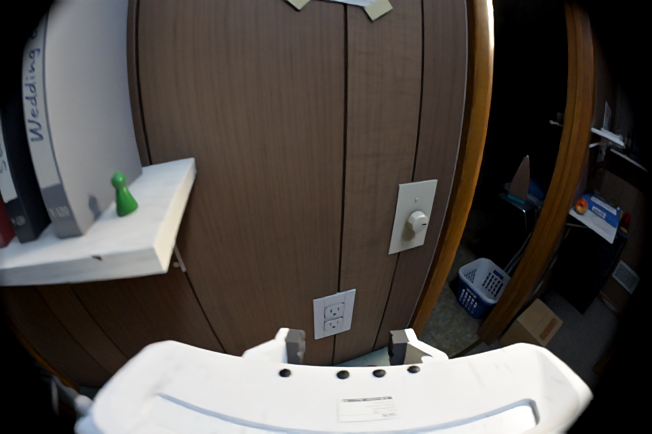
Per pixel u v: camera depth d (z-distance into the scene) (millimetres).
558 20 933
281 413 64
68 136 82
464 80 270
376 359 496
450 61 251
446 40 235
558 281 1414
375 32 212
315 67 214
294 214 281
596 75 442
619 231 800
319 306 366
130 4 123
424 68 246
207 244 262
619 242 794
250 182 247
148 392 61
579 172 624
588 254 1110
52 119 66
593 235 1064
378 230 335
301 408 67
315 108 234
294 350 127
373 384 78
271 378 84
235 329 339
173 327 301
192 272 271
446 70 255
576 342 923
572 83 537
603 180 1145
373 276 377
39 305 197
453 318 1466
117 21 105
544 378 50
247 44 185
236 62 190
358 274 363
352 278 363
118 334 274
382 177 297
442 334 1363
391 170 296
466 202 362
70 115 81
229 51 183
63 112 74
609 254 890
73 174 89
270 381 82
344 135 259
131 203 119
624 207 912
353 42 212
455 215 362
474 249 2140
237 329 340
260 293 319
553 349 979
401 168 300
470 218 2672
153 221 112
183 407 61
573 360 811
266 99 215
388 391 73
